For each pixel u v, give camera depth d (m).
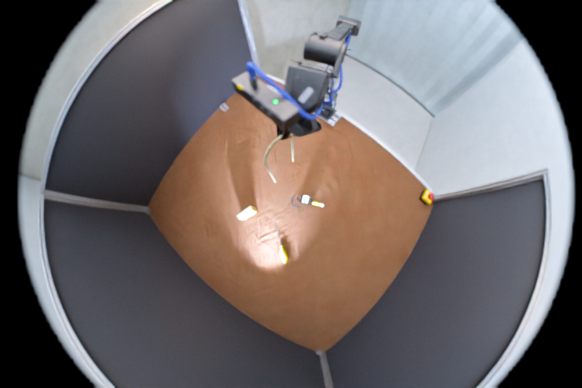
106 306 0.150
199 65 0.525
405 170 0.828
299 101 0.219
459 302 0.272
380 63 1.834
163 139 0.653
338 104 1.859
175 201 0.795
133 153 0.509
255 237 0.773
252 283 0.737
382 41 1.416
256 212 0.791
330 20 1.229
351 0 0.961
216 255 0.756
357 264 0.753
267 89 0.188
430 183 1.265
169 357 0.198
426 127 1.849
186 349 0.278
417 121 1.859
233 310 0.673
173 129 0.677
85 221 0.251
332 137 0.851
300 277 0.744
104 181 0.389
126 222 0.531
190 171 0.822
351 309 0.713
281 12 0.775
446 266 0.450
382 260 0.754
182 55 0.403
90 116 0.183
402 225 0.781
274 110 0.182
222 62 0.622
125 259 0.378
